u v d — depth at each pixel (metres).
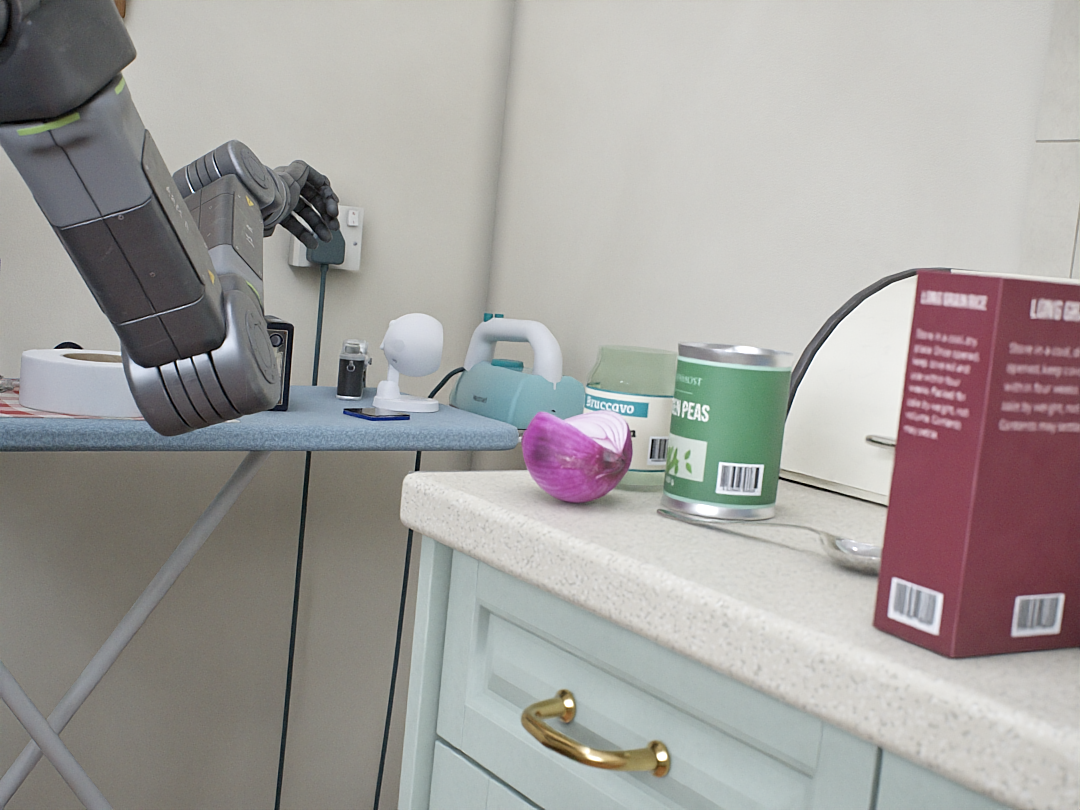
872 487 1.000
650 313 1.751
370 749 2.086
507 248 2.036
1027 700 0.557
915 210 1.396
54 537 1.789
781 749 0.695
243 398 1.012
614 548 0.773
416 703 0.982
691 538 0.821
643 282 1.764
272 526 1.949
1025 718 0.538
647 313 1.756
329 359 1.959
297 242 1.879
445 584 0.976
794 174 1.541
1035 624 0.629
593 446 0.868
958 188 1.352
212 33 1.804
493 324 1.811
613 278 1.817
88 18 0.852
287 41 1.859
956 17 1.358
